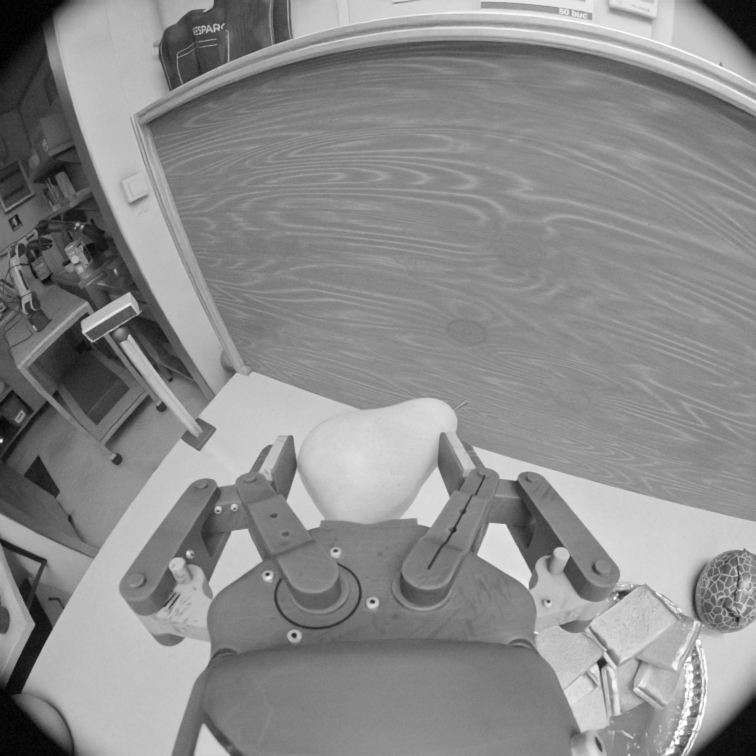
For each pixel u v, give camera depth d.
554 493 0.099
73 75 0.361
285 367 0.611
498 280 0.302
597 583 0.059
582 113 0.158
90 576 0.358
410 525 0.091
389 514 0.137
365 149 0.255
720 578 0.238
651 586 0.319
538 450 0.466
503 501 0.108
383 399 0.545
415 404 0.170
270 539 0.075
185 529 0.079
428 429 0.159
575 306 0.280
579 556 0.069
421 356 0.430
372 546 0.081
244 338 0.602
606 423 0.363
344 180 0.287
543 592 0.067
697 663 0.200
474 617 0.057
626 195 0.185
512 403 0.418
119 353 1.313
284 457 0.134
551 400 0.382
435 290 0.344
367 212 0.306
